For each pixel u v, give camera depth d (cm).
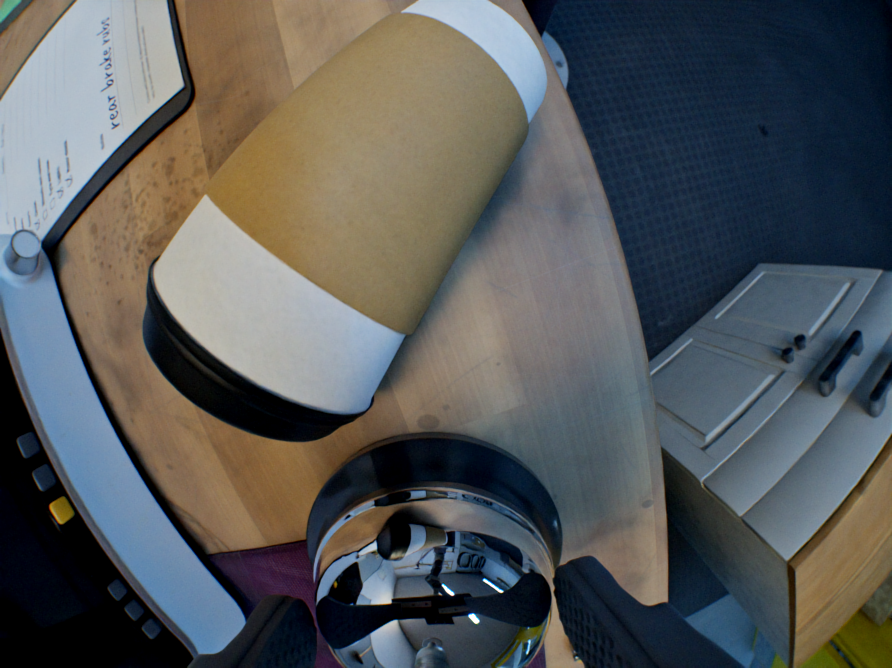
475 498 10.0
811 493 36.1
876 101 83.1
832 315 57.0
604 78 90.4
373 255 6.2
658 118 92.3
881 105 83.1
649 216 97.8
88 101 9.7
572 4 85.5
